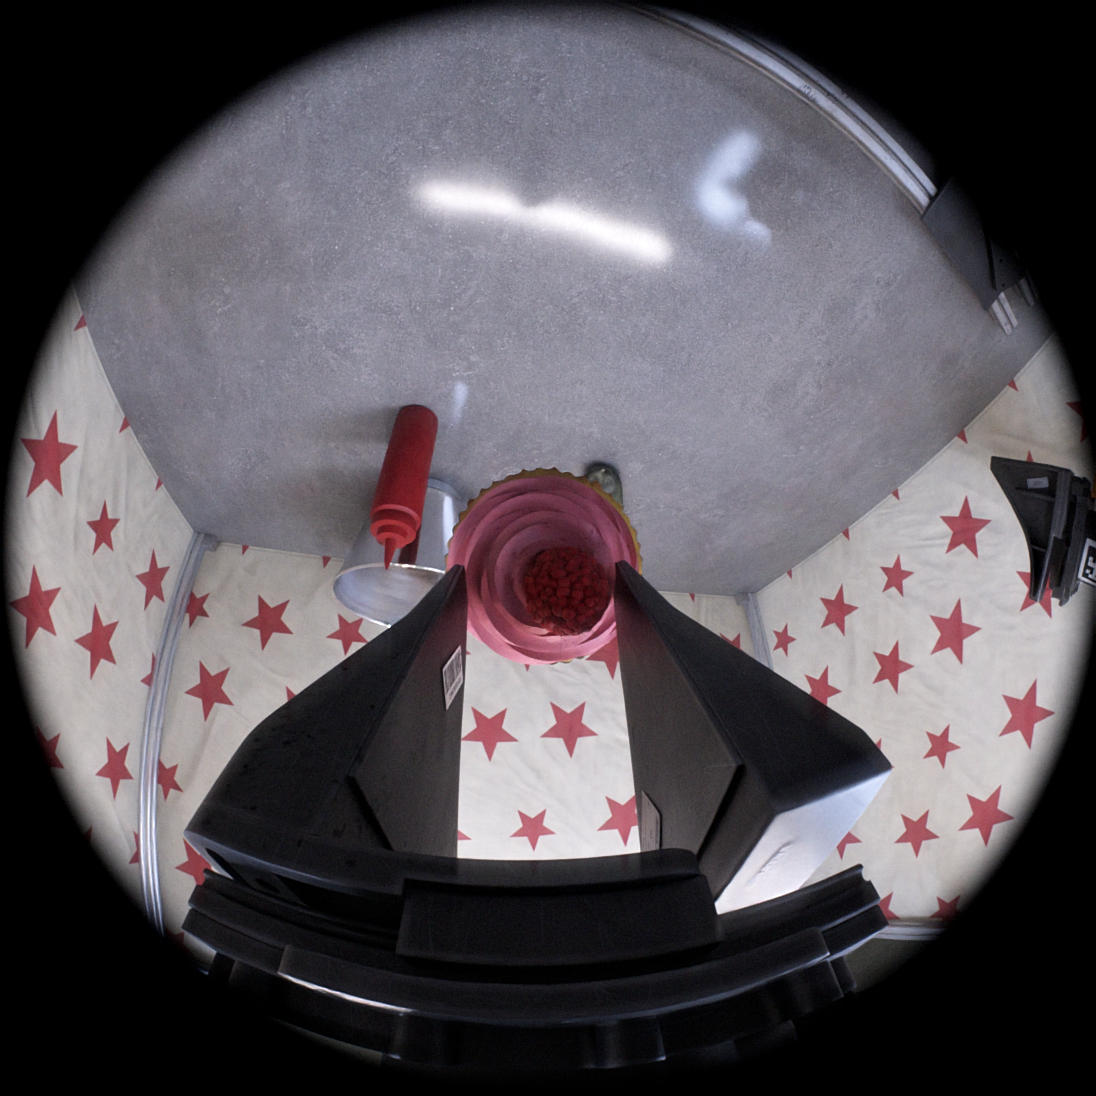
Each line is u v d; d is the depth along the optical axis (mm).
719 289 337
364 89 149
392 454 415
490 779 642
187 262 230
